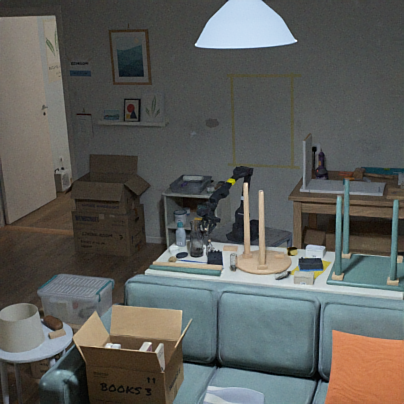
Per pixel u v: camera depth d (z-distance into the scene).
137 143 6.252
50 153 7.770
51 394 3.208
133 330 3.466
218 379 3.460
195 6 5.710
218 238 4.515
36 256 6.304
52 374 3.253
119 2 5.909
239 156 5.978
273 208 6.020
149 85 6.048
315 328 3.382
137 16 5.895
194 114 5.995
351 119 5.579
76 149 6.472
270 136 5.836
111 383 3.231
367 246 5.660
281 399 3.254
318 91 5.596
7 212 7.121
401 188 5.149
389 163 5.586
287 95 5.686
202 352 3.567
